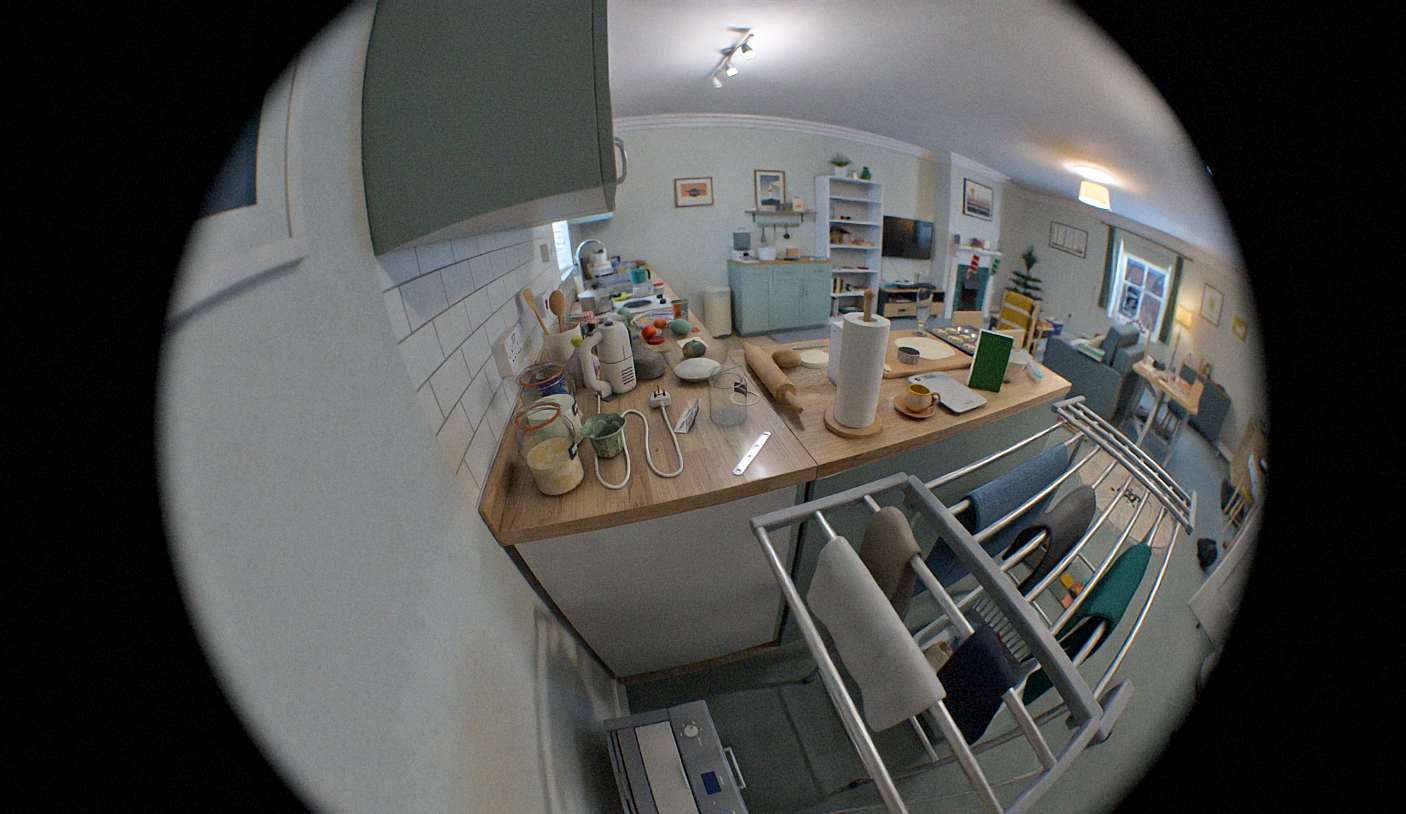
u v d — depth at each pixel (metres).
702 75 1.712
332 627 0.147
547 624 0.673
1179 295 1.589
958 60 0.900
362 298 0.264
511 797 0.246
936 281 4.324
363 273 0.260
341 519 0.205
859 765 0.734
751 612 0.928
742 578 0.810
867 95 1.871
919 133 2.629
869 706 0.341
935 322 4.298
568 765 0.446
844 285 4.188
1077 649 0.302
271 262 0.102
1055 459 0.555
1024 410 0.838
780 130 2.988
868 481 0.744
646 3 0.755
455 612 0.360
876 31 0.883
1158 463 1.457
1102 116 0.565
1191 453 1.361
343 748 0.082
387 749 0.129
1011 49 0.552
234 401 0.087
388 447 0.309
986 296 4.484
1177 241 1.265
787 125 2.923
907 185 3.599
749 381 0.967
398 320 0.347
